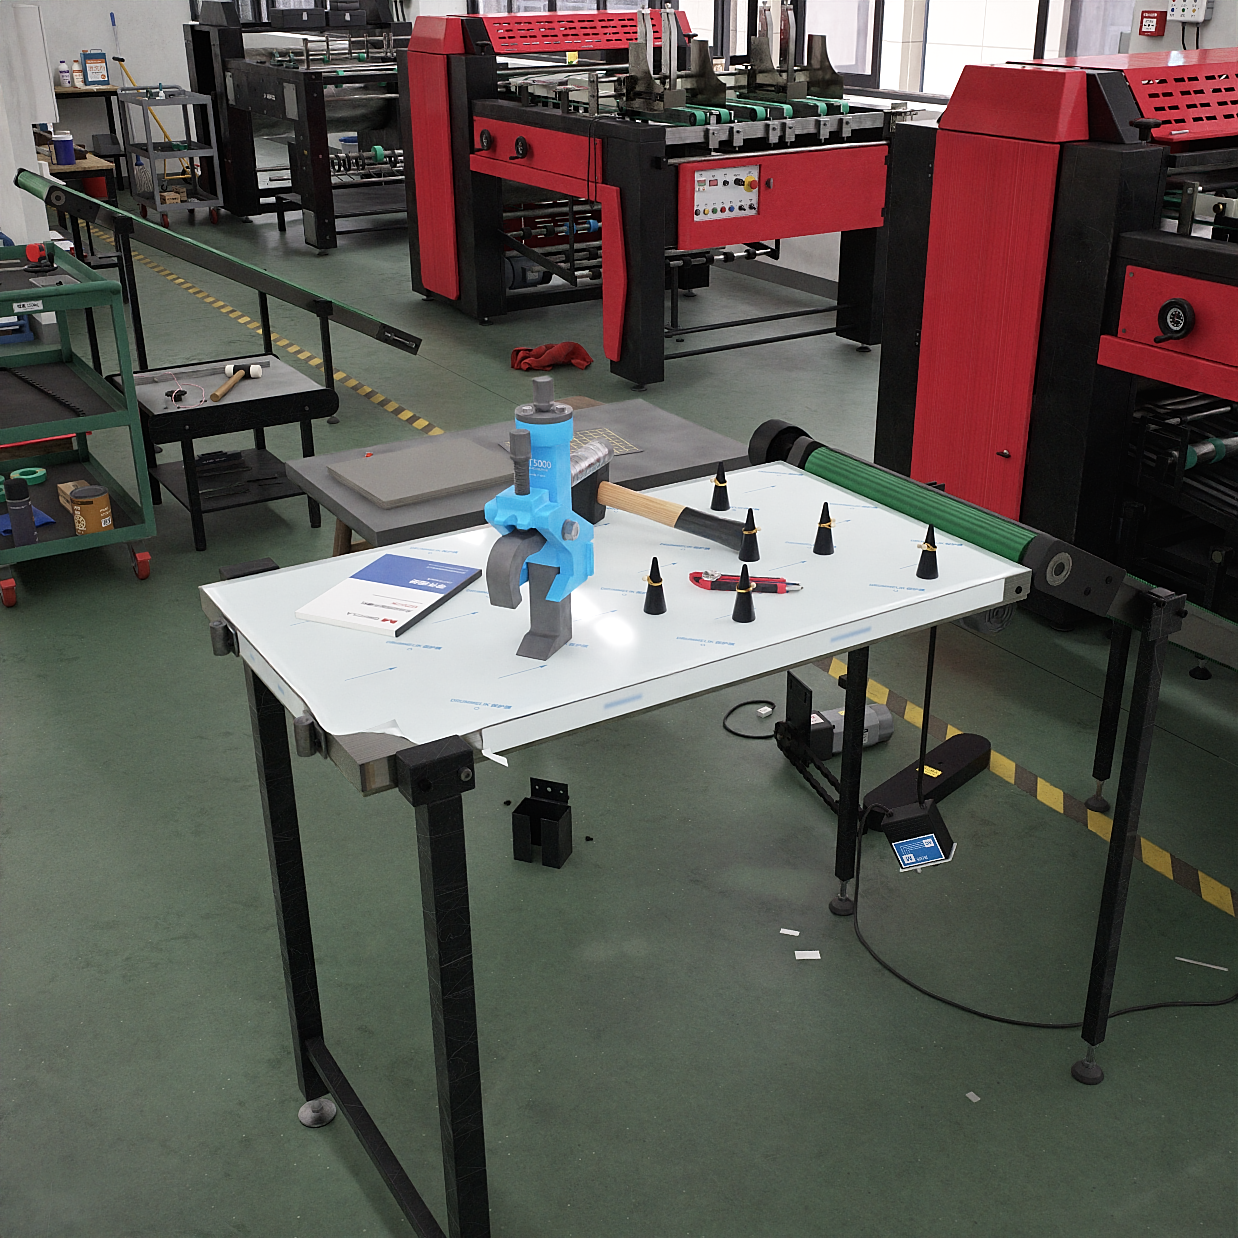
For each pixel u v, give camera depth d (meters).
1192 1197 2.205
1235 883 2.943
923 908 2.874
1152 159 3.511
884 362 4.331
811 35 6.494
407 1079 2.449
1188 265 3.388
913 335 4.199
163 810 3.228
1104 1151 2.290
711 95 6.184
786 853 3.053
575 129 6.177
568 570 1.698
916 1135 2.324
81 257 5.734
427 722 1.582
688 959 2.734
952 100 3.872
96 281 4.332
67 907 2.901
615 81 6.161
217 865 3.031
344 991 2.658
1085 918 2.840
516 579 1.624
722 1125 2.347
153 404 4.533
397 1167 2.043
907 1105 2.384
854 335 6.841
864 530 2.087
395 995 2.647
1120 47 5.849
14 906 2.906
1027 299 3.773
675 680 1.688
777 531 2.087
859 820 3.076
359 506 3.173
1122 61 3.882
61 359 4.912
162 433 4.434
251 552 4.622
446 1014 1.629
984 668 3.832
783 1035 2.540
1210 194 3.812
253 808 3.232
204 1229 2.165
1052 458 3.849
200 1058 2.500
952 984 2.662
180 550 4.643
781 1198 2.209
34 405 4.428
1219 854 3.037
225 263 5.487
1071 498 3.823
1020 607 4.185
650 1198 2.211
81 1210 2.200
